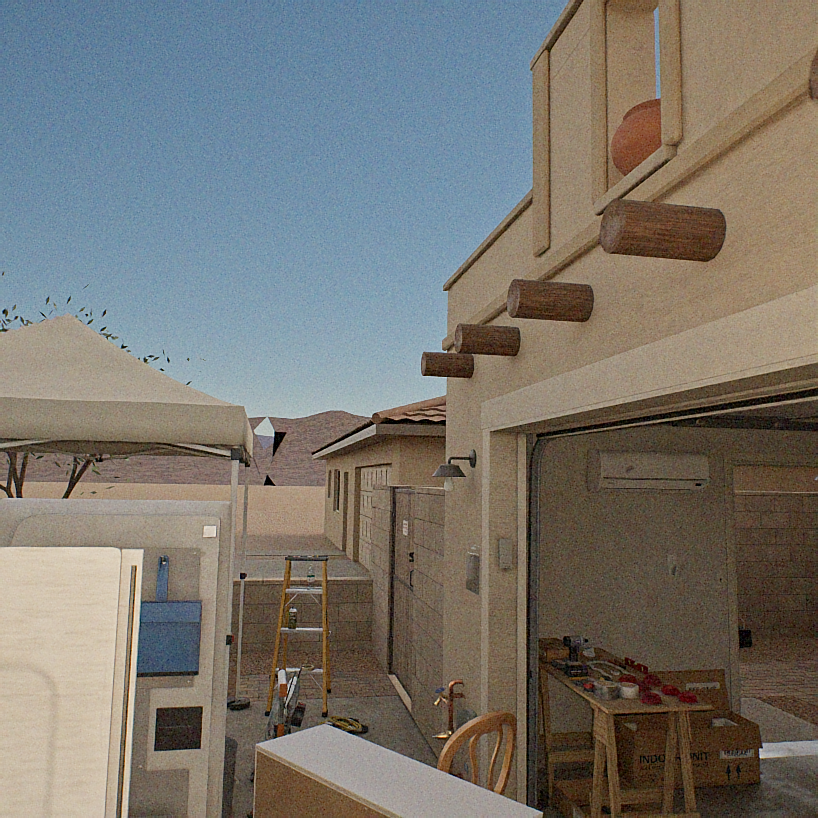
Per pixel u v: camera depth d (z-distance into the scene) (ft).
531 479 13.061
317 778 7.452
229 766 12.615
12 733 2.282
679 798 13.765
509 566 12.433
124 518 6.833
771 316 5.680
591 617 15.539
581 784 13.582
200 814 6.681
